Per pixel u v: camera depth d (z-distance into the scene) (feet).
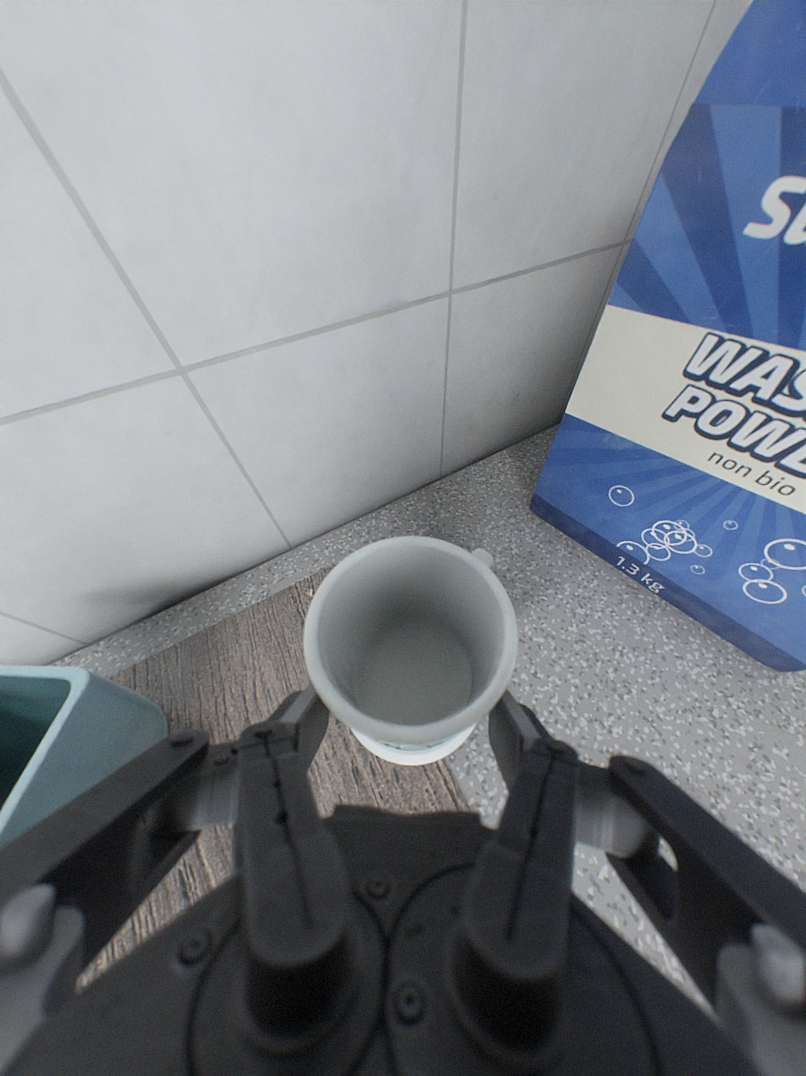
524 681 0.676
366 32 0.376
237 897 0.165
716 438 0.512
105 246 0.384
